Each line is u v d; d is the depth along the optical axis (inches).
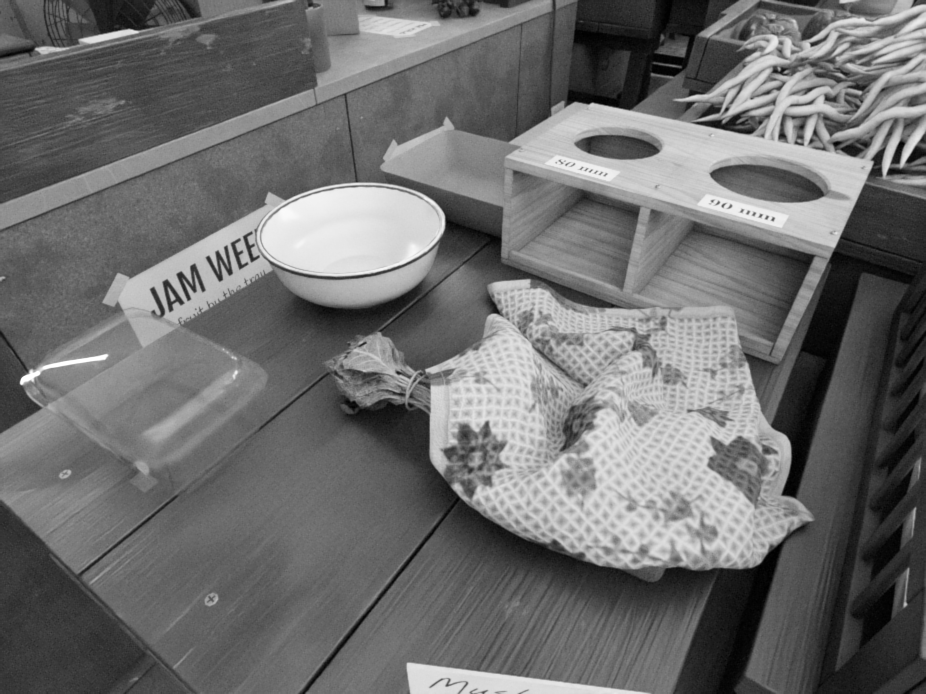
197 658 11.75
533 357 14.89
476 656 11.73
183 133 30.88
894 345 17.68
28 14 128.56
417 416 16.67
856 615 11.36
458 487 13.03
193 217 33.37
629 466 12.89
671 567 11.83
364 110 41.56
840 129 25.76
